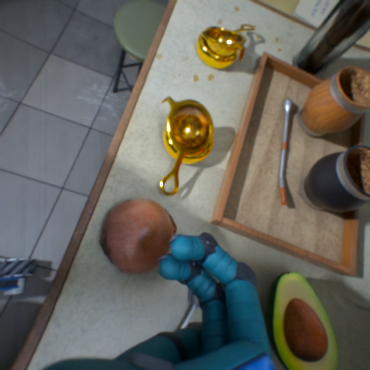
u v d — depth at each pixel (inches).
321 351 9.83
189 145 13.39
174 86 14.76
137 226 8.90
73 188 45.97
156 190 12.57
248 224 13.06
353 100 14.92
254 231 12.29
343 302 13.30
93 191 11.77
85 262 10.81
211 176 13.60
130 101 13.71
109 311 10.49
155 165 12.96
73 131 49.19
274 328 10.34
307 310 10.38
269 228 13.30
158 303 11.05
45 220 43.25
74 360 2.38
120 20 36.83
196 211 12.77
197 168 13.53
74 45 55.05
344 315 13.09
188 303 11.36
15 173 44.37
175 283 11.47
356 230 13.84
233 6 18.14
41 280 40.49
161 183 11.85
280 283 10.99
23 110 48.00
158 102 14.16
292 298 10.91
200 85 15.27
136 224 8.92
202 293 6.10
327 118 13.85
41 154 46.37
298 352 9.97
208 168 13.70
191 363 3.26
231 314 5.29
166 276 5.75
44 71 51.45
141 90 14.16
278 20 18.92
